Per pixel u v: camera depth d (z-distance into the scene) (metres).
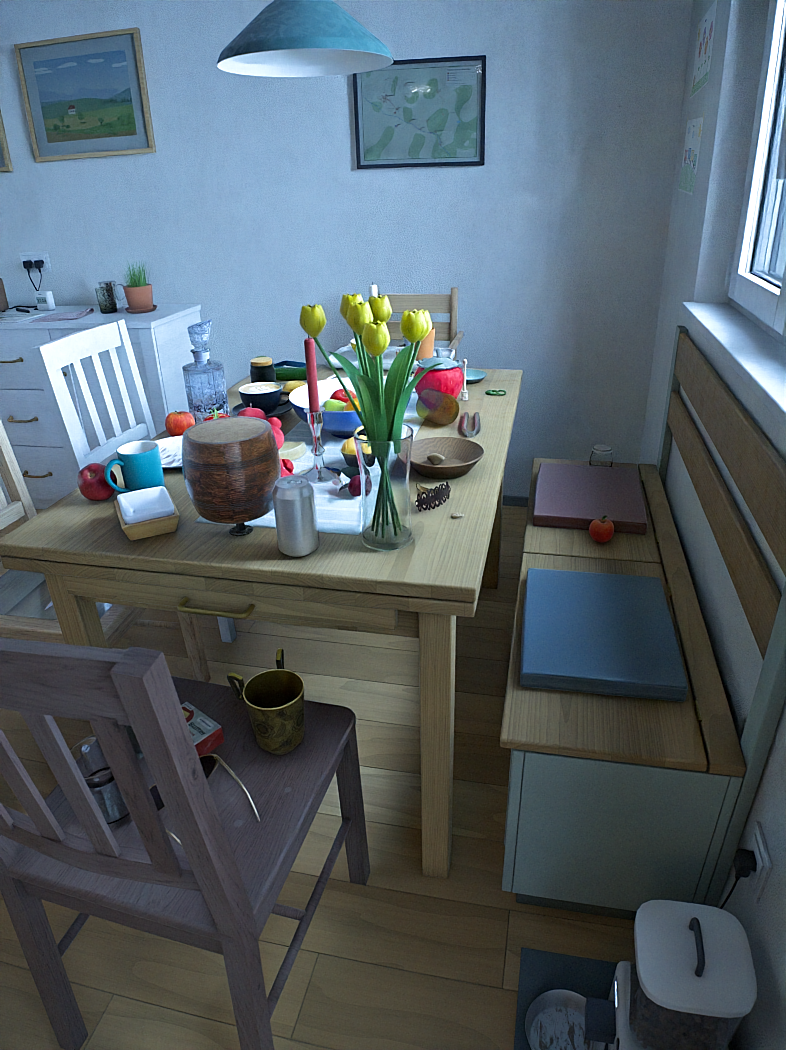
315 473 1.395
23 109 2.674
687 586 1.540
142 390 2.306
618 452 2.808
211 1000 1.193
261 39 1.172
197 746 1.107
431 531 1.184
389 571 1.068
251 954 0.876
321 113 2.467
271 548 1.144
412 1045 1.121
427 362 1.738
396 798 1.603
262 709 1.054
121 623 1.551
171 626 1.902
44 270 2.969
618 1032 1.015
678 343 1.948
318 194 2.600
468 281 2.631
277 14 1.196
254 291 2.826
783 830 0.960
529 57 2.252
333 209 2.614
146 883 0.914
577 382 2.716
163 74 2.512
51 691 0.640
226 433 1.094
